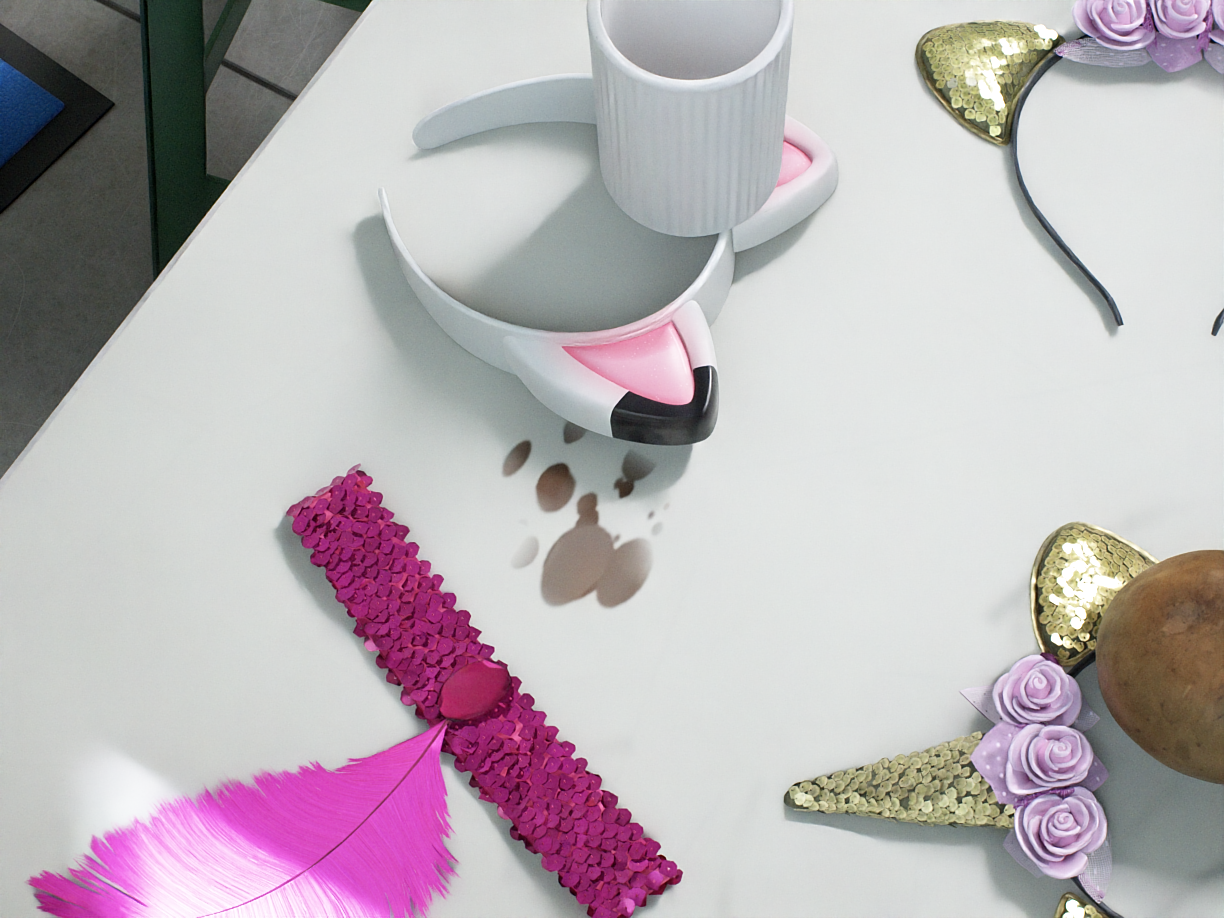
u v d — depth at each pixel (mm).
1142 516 1009
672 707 972
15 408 1860
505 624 986
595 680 976
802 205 1039
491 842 948
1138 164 1081
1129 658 926
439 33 1106
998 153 1082
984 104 1082
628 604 990
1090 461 1019
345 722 967
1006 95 1086
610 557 998
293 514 994
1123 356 1040
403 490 1010
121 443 1018
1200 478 1017
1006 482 1015
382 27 1107
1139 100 1095
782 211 1034
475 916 935
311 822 943
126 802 953
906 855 947
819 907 938
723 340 1041
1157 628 922
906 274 1056
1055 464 1018
